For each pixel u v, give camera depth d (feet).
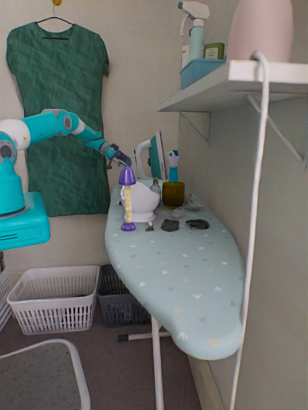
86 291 5.440
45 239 2.134
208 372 3.241
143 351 4.286
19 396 2.766
